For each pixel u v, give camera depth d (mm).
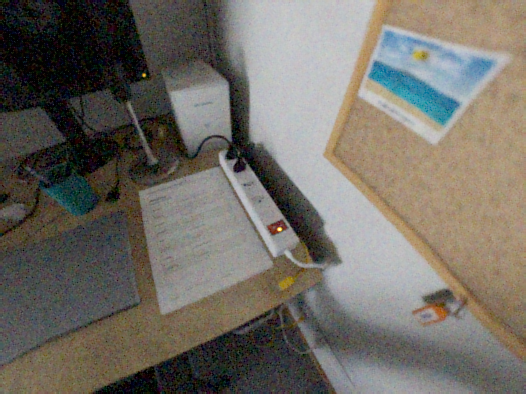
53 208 400
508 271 130
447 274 176
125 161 512
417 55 130
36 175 313
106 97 556
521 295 127
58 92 365
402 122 177
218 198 442
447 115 138
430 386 248
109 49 362
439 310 178
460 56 116
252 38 384
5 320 243
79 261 313
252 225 407
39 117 489
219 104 459
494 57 103
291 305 834
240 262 352
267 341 851
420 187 183
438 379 232
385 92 181
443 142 150
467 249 155
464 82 119
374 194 238
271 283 334
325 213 379
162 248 358
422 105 154
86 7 297
